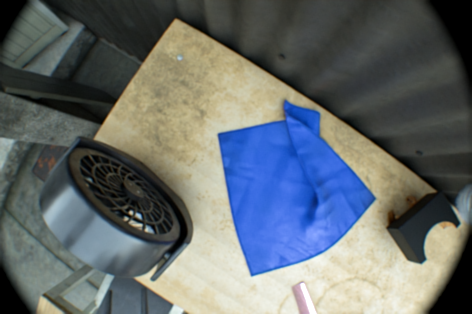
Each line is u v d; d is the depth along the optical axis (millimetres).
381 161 433
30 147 1177
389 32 212
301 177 429
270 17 318
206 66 441
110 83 1201
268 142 433
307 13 254
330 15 250
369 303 418
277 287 420
